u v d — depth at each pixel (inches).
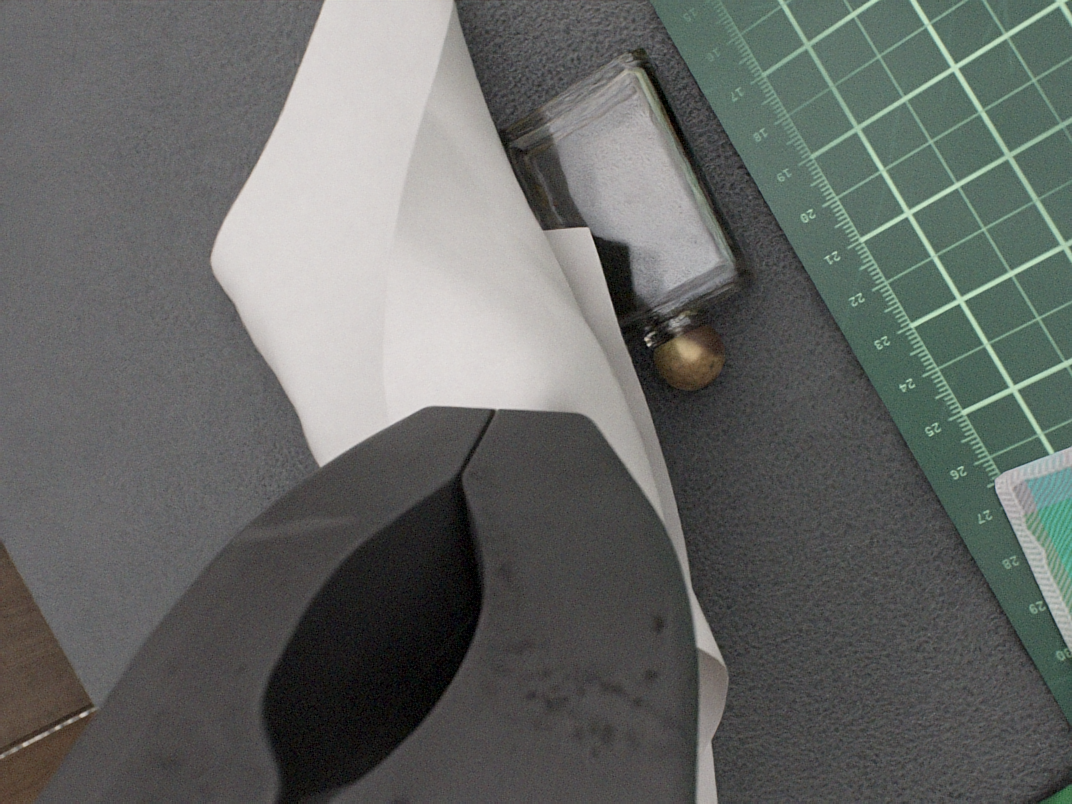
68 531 13.21
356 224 10.63
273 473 11.74
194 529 12.32
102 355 12.65
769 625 9.51
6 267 13.19
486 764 3.23
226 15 11.35
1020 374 8.32
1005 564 8.51
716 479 9.58
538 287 7.27
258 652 3.72
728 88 9.05
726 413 9.48
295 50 11.03
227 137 11.52
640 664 3.55
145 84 11.93
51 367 13.04
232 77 11.41
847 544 9.15
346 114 10.78
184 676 3.64
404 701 5.11
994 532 8.52
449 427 5.49
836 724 9.35
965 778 8.93
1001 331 8.34
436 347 6.52
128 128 12.11
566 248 8.68
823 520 9.21
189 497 12.30
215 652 3.74
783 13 8.79
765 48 8.88
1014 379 8.34
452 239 7.06
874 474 8.99
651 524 4.38
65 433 13.05
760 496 9.43
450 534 5.04
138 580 12.79
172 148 11.86
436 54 9.83
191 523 12.33
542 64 9.88
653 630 3.70
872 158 8.61
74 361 12.86
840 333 8.98
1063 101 7.99
